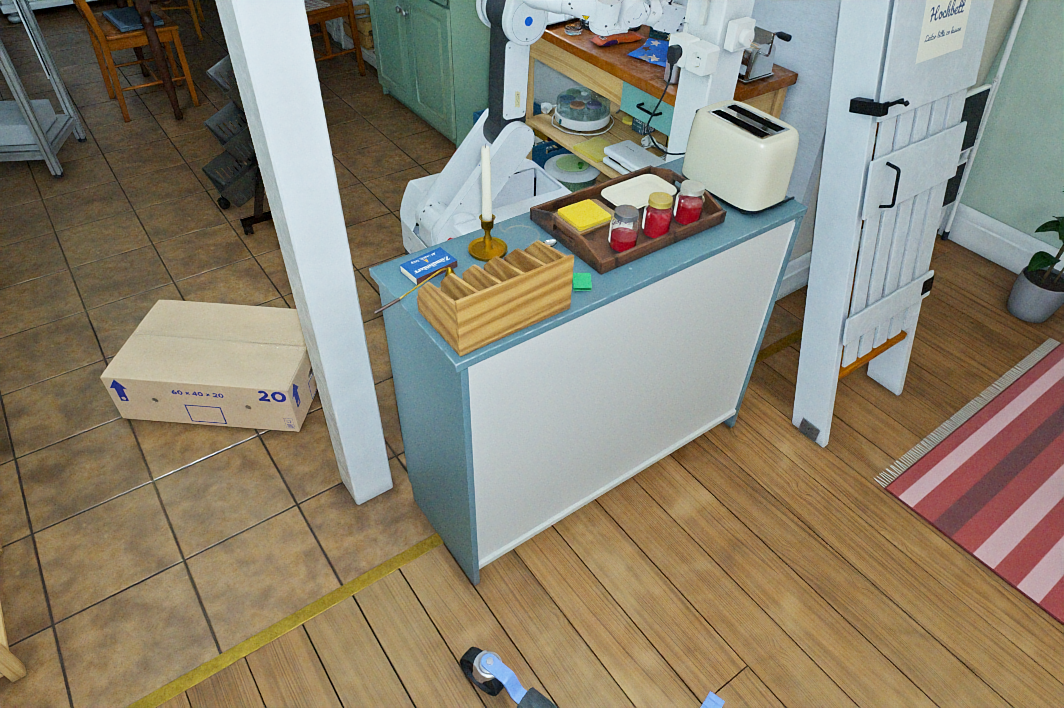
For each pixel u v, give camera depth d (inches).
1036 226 117.58
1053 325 112.12
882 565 79.79
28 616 72.68
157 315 95.92
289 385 87.34
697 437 92.93
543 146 133.00
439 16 132.67
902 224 80.53
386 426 92.82
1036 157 113.68
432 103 148.75
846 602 76.36
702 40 75.61
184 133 151.73
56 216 126.89
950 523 83.90
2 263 116.28
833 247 78.96
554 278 55.48
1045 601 76.85
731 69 78.07
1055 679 70.88
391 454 89.43
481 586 76.53
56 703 66.58
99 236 122.71
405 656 70.75
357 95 168.41
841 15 68.08
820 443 92.19
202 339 92.55
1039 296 108.70
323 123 53.85
